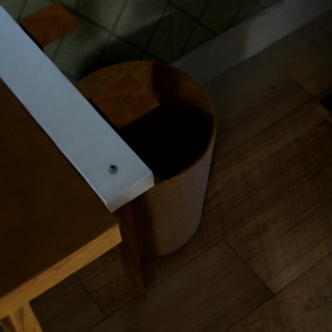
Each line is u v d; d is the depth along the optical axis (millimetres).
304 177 1524
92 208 623
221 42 1603
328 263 1409
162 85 1364
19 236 611
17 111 688
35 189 637
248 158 1558
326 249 1426
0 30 748
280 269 1407
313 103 1635
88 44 1372
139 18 1411
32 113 683
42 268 593
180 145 1461
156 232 1332
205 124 1328
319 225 1457
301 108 1628
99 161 648
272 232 1454
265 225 1464
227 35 1601
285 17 1693
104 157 651
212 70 1654
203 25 1549
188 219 1358
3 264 597
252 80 1679
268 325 1343
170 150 1491
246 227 1463
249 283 1394
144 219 1280
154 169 1541
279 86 1667
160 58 1535
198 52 1577
